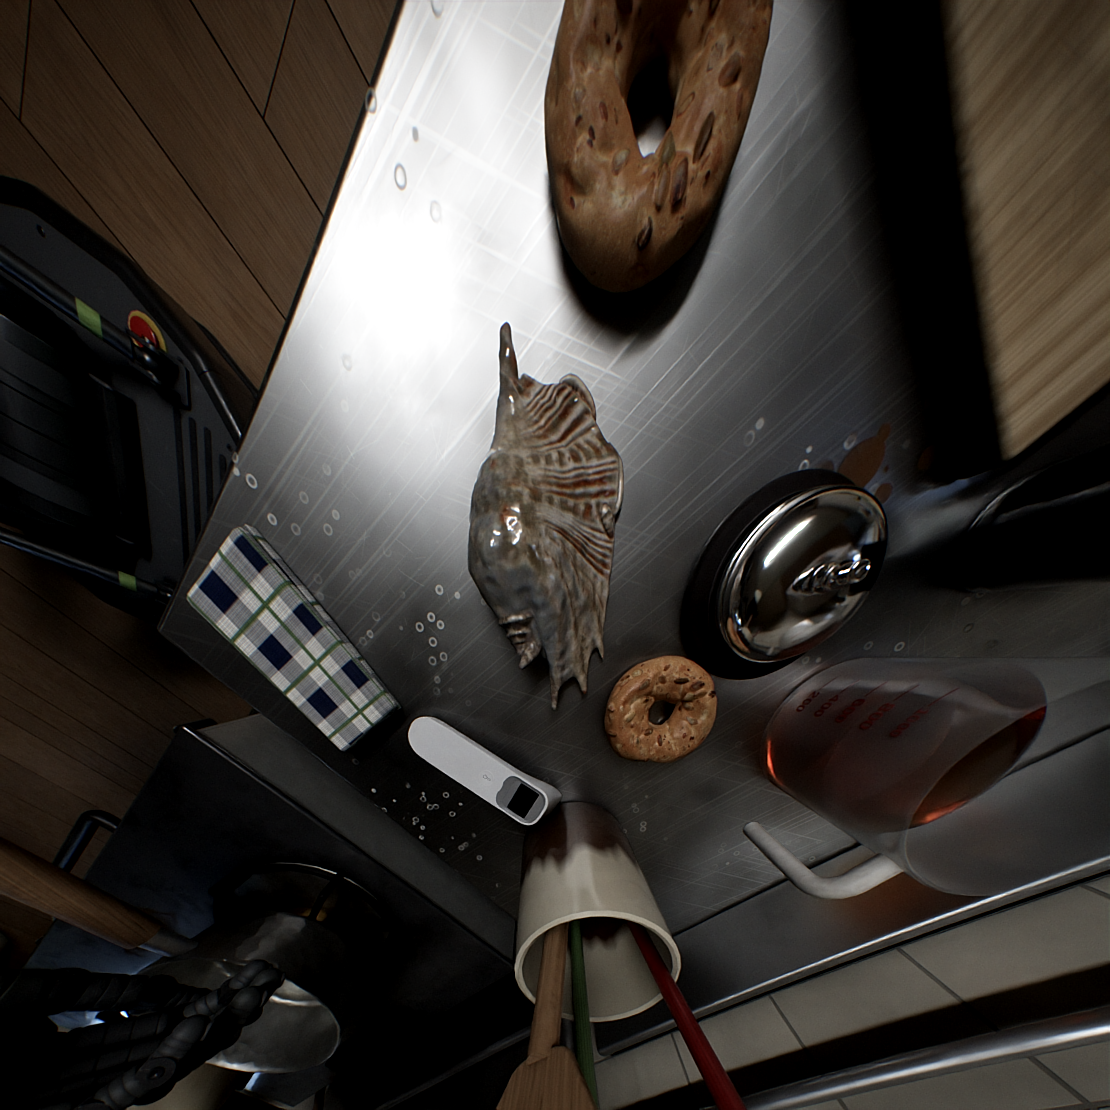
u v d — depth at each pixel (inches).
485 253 7.54
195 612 10.68
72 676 43.22
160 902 17.40
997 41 6.11
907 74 6.52
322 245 7.58
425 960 19.23
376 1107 23.45
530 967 10.35
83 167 27.28
